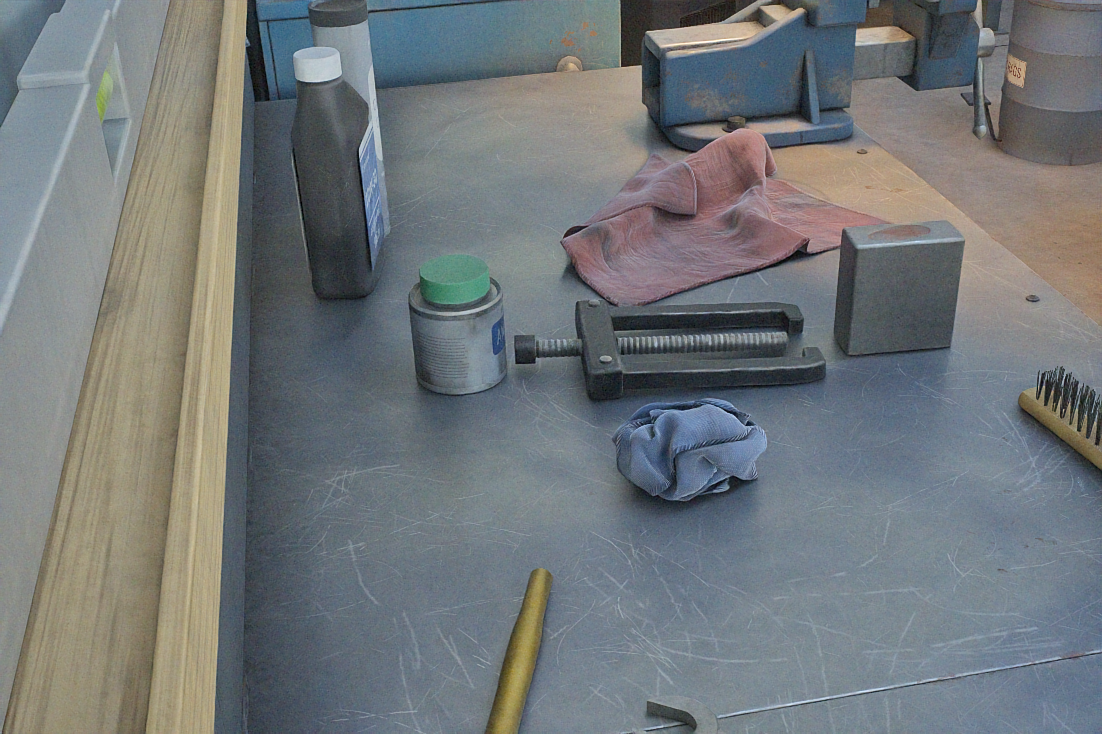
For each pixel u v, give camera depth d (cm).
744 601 80.6
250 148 148.8
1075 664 74.7
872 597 80.5
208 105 53.1
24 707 23.4
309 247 117.6
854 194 136.0
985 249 123.2
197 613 24.7
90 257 36.5
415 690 75.0
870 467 92.6
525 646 75.3
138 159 47.9
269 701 74.7
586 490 91.6
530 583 80.7
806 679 74.5
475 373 102.8
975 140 398.0
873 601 80.1
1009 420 97.3
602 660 76.5
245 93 152.9
